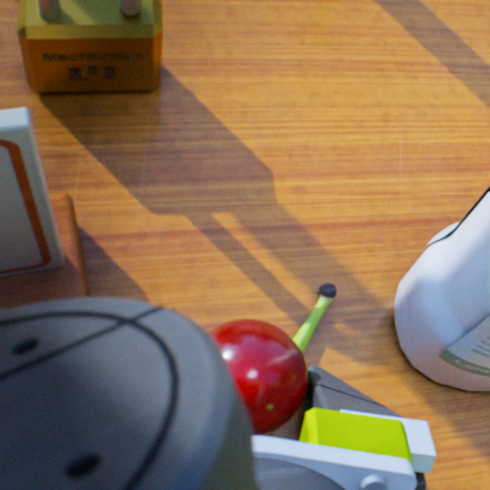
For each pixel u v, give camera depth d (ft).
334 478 0.579
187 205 0.935
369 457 0.591
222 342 0.798
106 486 0.202
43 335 0.279
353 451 0.591
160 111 0.960
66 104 0.925
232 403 0.233
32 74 0.875
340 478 0.580
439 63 1.107
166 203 0.928
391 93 1.068
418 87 1.084
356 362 0.942
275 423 0.818
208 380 0.236
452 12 1.141
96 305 0.291
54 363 0.260
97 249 0.887
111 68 0.894
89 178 0.908
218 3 1.030
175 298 0.898
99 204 0.903
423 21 1.120
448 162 1.062
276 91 1.017
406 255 1.003
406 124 1.060
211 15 1.021
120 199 0.912
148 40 0.863
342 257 0.976
